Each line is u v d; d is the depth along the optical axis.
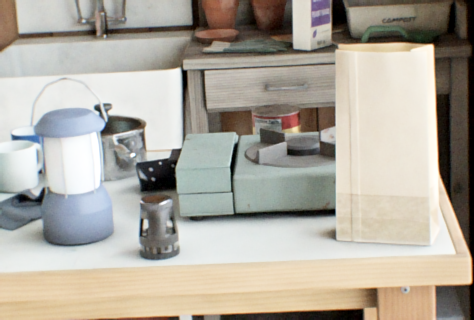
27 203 2.243
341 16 3.784
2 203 2.264
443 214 2.089
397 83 1.898
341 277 1.904
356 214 1.973
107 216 2.058
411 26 3.460
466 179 3.407
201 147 2.209
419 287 1.957
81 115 2.014
